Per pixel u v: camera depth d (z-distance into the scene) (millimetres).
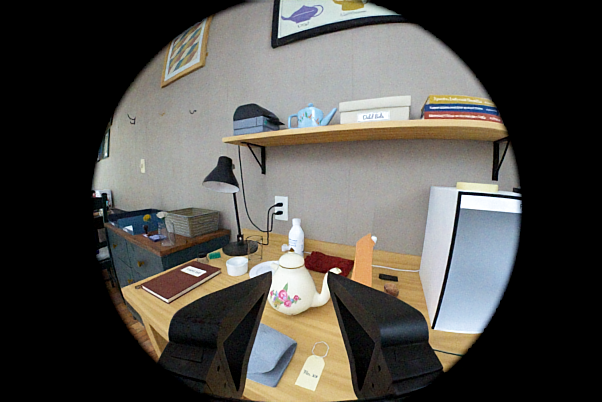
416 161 634
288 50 763
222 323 62
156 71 1218
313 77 739
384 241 720
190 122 1089
